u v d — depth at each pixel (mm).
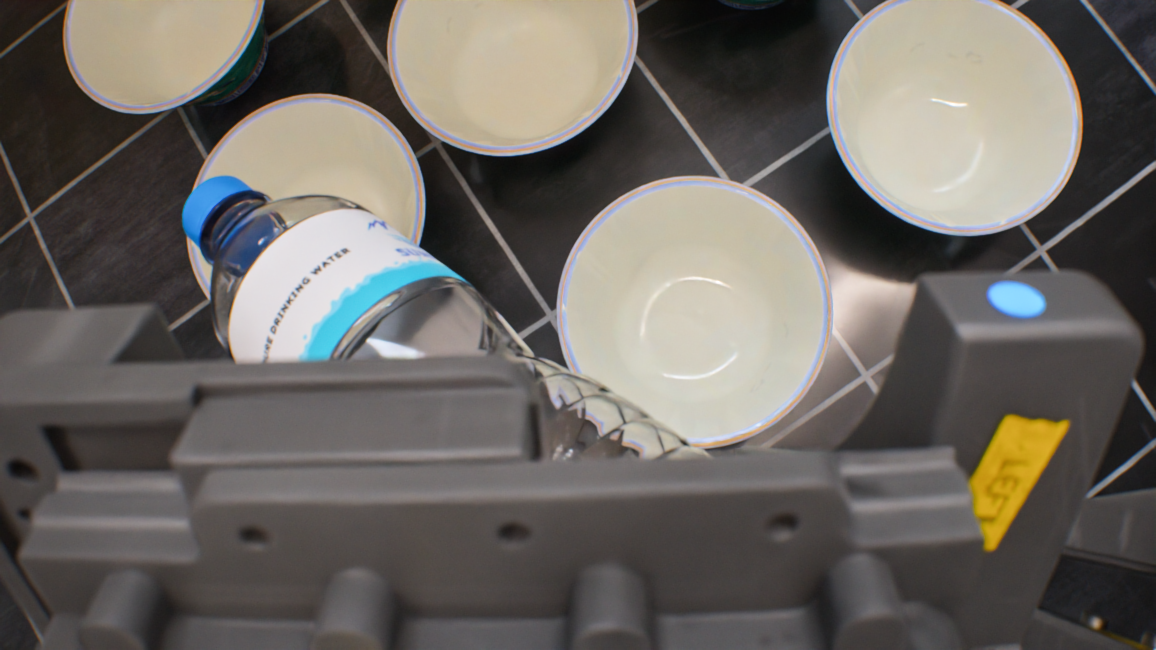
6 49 534
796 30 481
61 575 70
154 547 69
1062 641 140
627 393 418
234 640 71
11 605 479
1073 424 84
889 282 456
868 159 448
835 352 453
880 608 63
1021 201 400
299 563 68
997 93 436
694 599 70
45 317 86
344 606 66
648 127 481
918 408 88
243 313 233
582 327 415
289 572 69
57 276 505
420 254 241
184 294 494
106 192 509
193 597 71
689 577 69
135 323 85
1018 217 389
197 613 72
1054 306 80
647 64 486
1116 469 430
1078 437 85
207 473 70
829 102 406
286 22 513
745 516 65
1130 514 137
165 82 498
